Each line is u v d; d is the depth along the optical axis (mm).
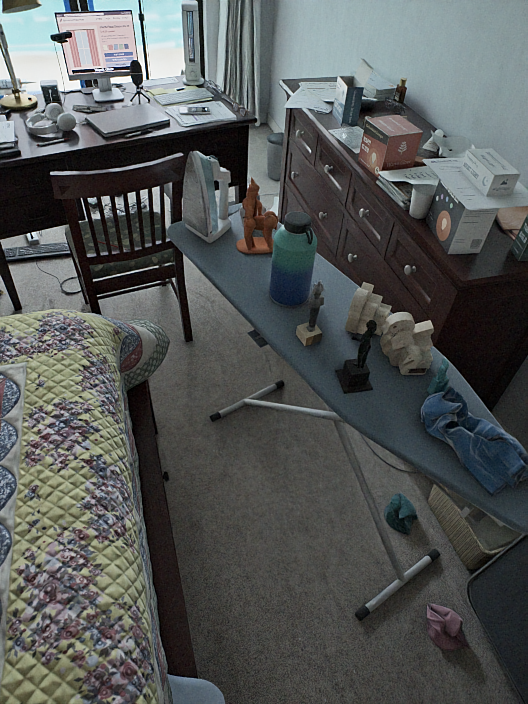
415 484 1901
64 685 740
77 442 1042
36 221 2228
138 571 945
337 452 1984
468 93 1893
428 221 1537
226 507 1801
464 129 1948
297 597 1598
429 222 1531
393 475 1924
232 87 3855
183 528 1739
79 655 766
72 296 2563
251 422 2066
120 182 1668
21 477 971
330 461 1954
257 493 1845
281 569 1657
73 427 1063
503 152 1777
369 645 1512
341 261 2176
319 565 1672
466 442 1065
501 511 1005
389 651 1504
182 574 1631
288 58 3553
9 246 2838
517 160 1722
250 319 1371
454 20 1897
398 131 1656
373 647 1509
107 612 825
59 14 2192
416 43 2140
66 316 1302
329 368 1255
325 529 1760
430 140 1942
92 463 1019
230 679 1435
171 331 2419
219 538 1720
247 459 1943
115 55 2370
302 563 1674
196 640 1500
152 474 1392
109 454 1065
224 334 2422
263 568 1657
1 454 1002
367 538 1745
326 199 2215
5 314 2447
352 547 1720
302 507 1814
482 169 1301
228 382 2211
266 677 1442
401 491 1878
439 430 1095
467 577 1668
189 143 2348
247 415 2090
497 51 1723
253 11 3574
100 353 1265
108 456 1058
